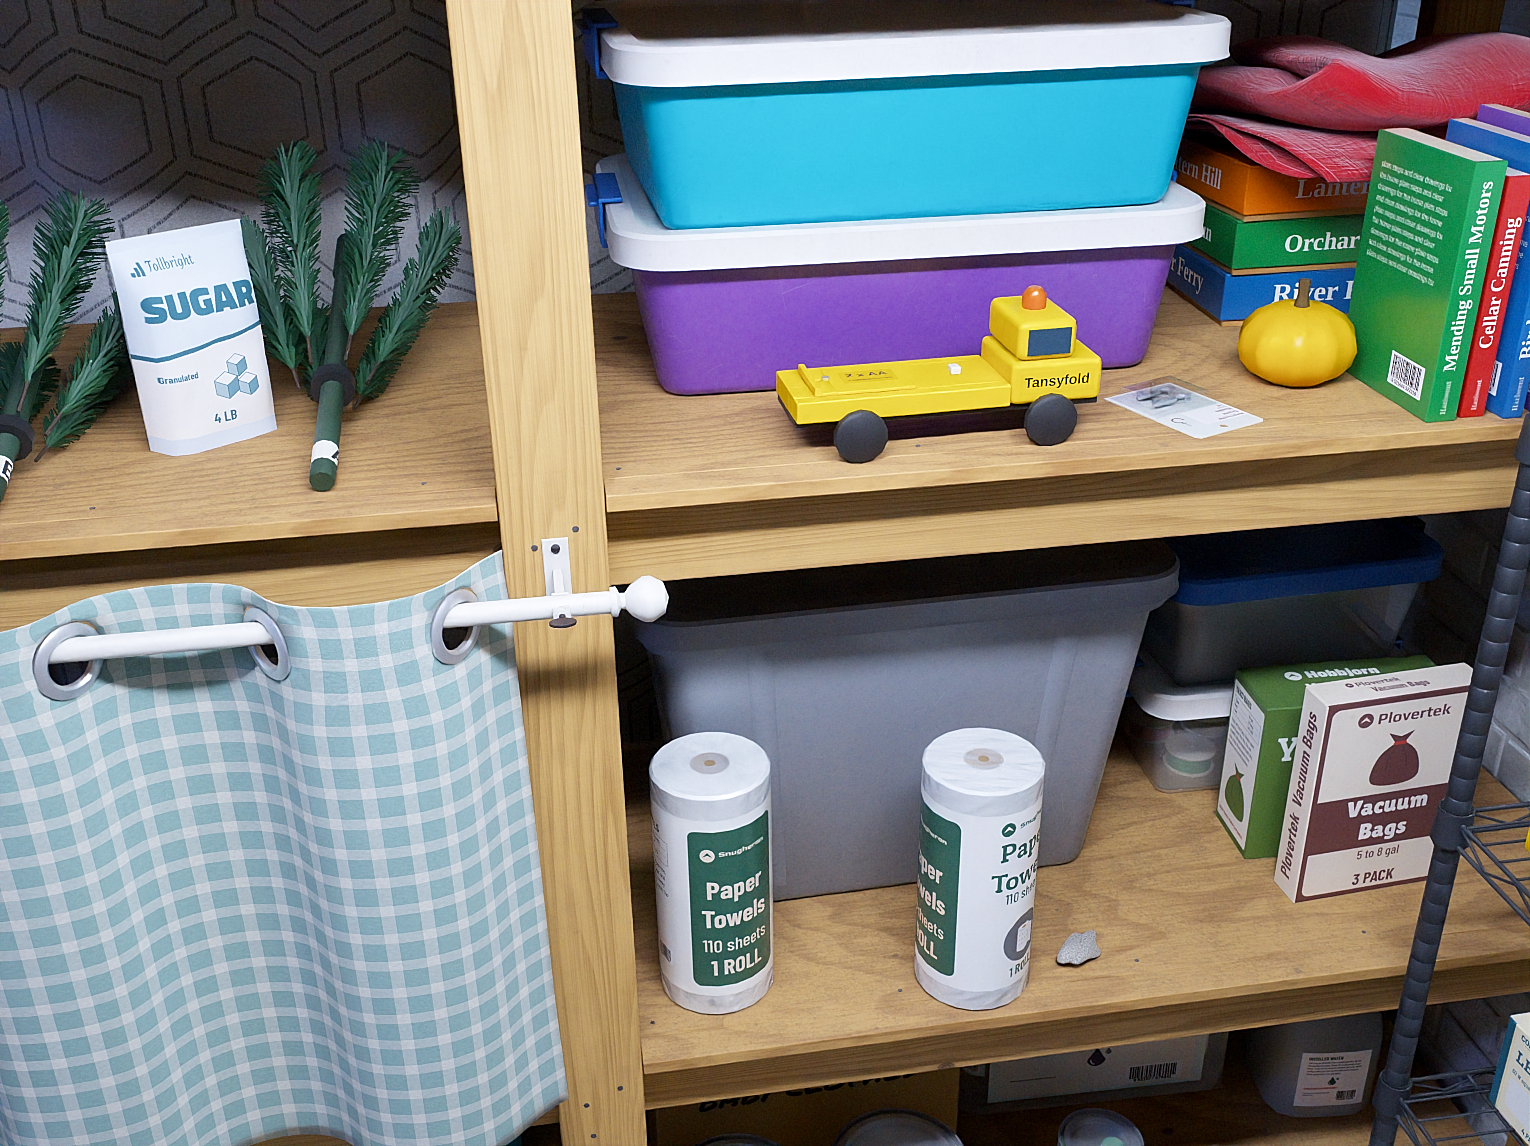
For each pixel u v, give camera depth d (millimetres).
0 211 1422
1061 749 1748
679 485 1306
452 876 1314
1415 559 1846
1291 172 1506
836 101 1371
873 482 1324
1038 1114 2169
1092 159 1450
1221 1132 2136
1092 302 1505
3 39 1716
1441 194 1358
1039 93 1404
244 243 1554
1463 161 1324
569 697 1368
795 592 1611
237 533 1248
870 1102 2042
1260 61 1646
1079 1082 2165
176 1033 1378
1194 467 1415
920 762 1718
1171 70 1416
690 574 1377
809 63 1328
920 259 1437
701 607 1583
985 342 1415
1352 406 1454
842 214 1432
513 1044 1440
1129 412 1448
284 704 1232
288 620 1186
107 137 1735
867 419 1324
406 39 1749
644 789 2014
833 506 1371
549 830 1427
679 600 1598
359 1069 1401
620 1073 1574
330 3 1716
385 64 1751
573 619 1219
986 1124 2153
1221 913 1775
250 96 1797
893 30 1439
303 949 1377
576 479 1277
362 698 1215
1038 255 1468
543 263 1192
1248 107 1580
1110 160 1454
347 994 1360
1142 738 2095
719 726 1637
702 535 1362
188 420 1370
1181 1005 1719
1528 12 1855
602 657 1356
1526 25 1860
